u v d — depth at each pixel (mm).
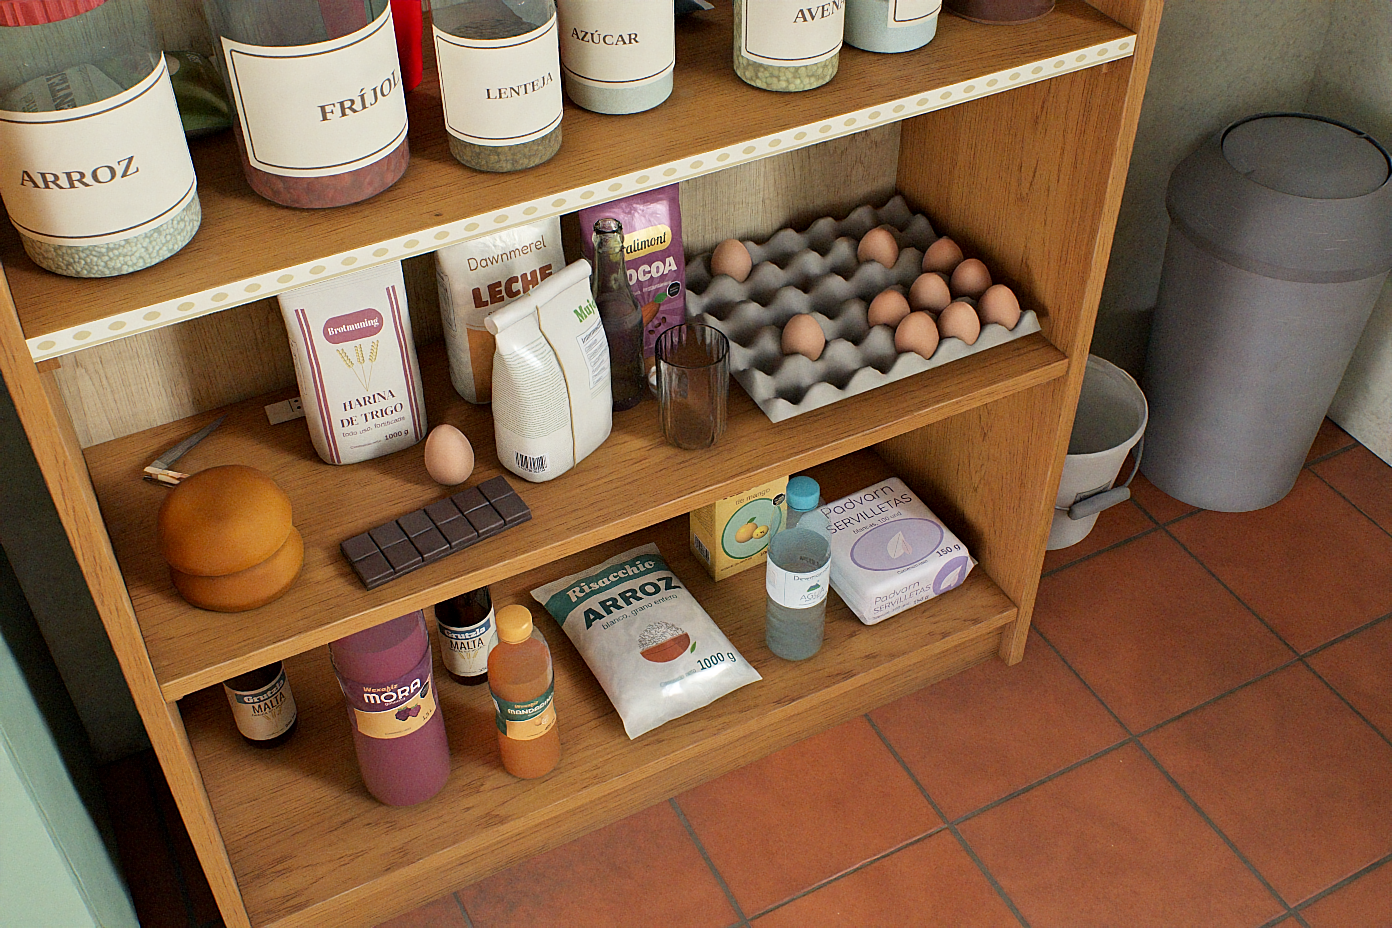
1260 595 1858
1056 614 1837
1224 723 1713
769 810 1630
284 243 1017
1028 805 1633
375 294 1273
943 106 1186
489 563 1267
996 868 1575
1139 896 1550
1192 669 1772
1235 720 1716
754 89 1171
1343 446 2061
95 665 1585
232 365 1398
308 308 1257
